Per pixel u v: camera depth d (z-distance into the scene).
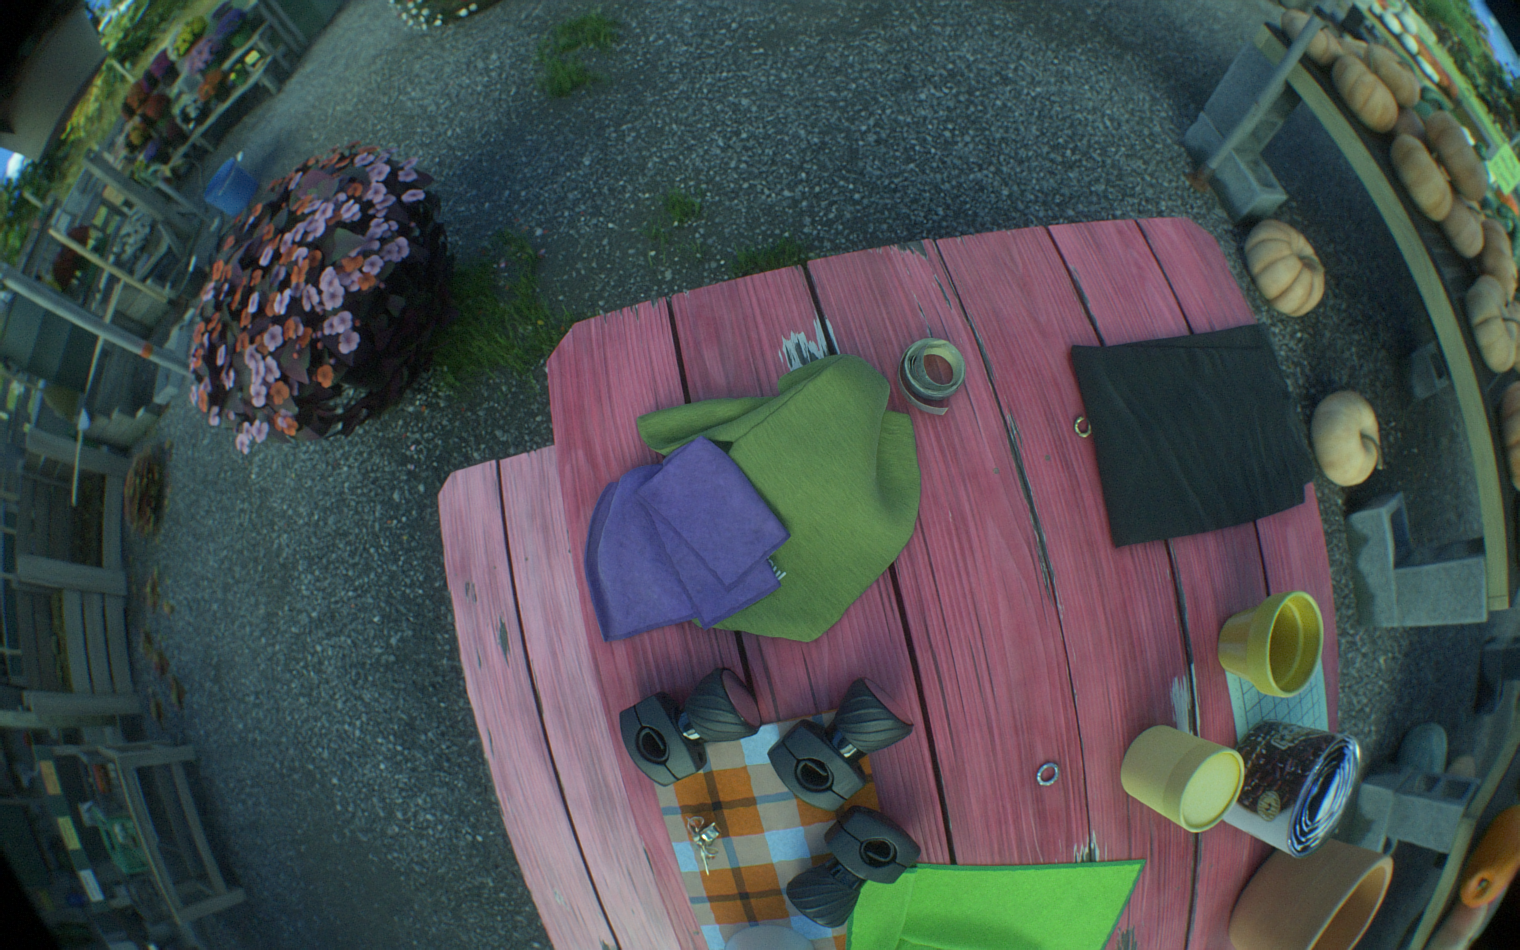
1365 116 0.500
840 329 0.505
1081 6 1.553
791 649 0.446
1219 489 0.427
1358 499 1.004
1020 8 1.545
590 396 0.512
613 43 1.618
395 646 1.190
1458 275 0.431
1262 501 0.416
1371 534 0.874
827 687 0.436
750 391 0.498
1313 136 1.332
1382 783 0.664
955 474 0.466
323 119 1.843
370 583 1.232
